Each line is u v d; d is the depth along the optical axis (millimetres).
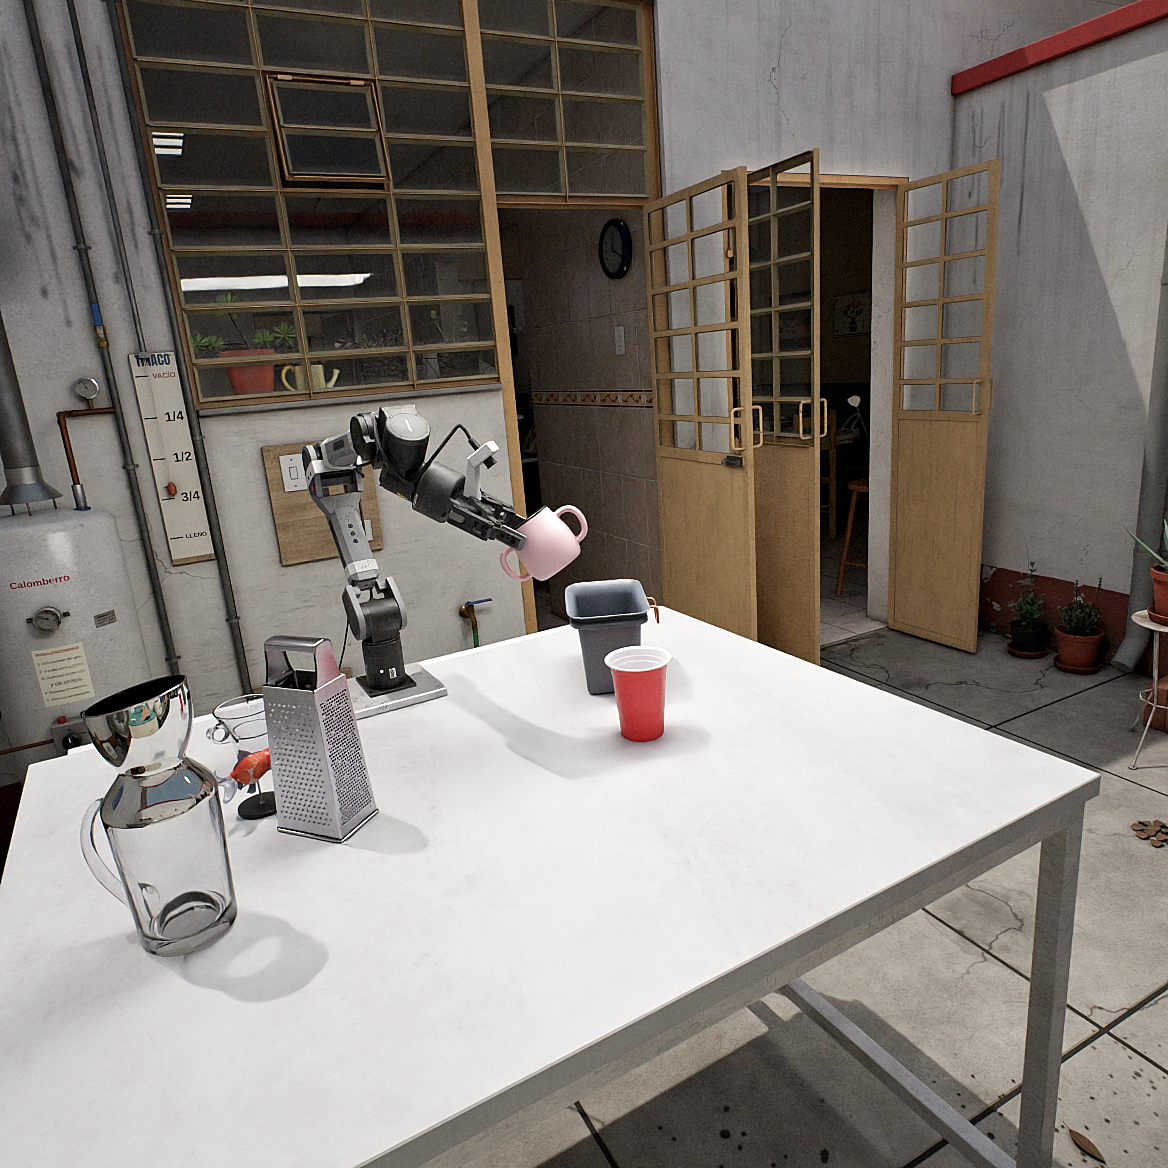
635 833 928
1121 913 1972
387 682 1356
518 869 879
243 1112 611
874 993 1790
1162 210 2913
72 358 2251
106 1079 650
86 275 2207
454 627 2956
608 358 3585
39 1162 583
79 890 903
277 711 946
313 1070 643
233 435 2494
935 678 3394
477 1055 645
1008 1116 1487
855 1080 1584
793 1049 1664
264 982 742
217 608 2551
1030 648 3511
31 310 2188
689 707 1245
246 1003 718
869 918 799
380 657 1344
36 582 1992
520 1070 628
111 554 2137
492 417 2867
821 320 6789
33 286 2180
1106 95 3005
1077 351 3271
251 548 2582
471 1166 1473
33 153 2125
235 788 1005
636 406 3451
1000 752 1042
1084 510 3365
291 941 793
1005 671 3409
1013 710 3057
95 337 2266
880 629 4012
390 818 1000
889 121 3395
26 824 1054
